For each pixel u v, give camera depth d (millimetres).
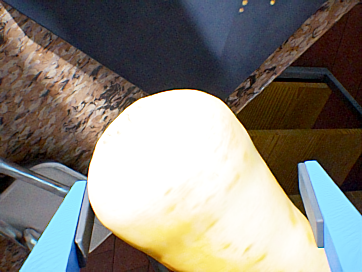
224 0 604
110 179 201
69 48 584
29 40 564
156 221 200
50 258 193
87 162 674
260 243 212
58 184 625
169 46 611
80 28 563
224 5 608
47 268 189
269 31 648
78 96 619
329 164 2077
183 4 589
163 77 631
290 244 218
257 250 212
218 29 622
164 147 196
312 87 2148
